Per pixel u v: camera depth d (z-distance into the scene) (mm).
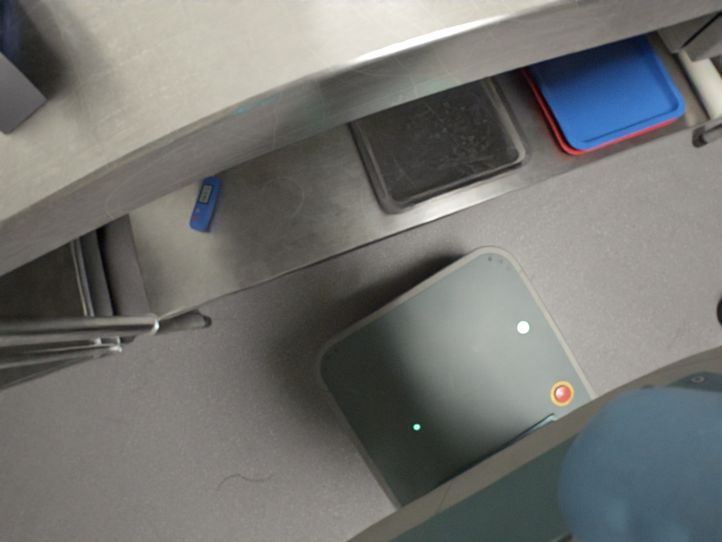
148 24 137
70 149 132
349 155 782
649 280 945
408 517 122
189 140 133
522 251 989
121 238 1099
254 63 129
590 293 958
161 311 776
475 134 733
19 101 132
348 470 956
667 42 284
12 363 602
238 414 1000
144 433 1015
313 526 942
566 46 151
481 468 127
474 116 738
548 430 126
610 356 931
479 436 705
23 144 135
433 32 124
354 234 760
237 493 971
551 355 712
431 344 737
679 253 945
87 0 143
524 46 143
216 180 782
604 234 973
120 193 148
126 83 133
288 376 1002
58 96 137
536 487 96
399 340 744
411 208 716
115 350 912
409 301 751
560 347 712
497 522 91
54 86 138
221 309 1041
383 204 707
